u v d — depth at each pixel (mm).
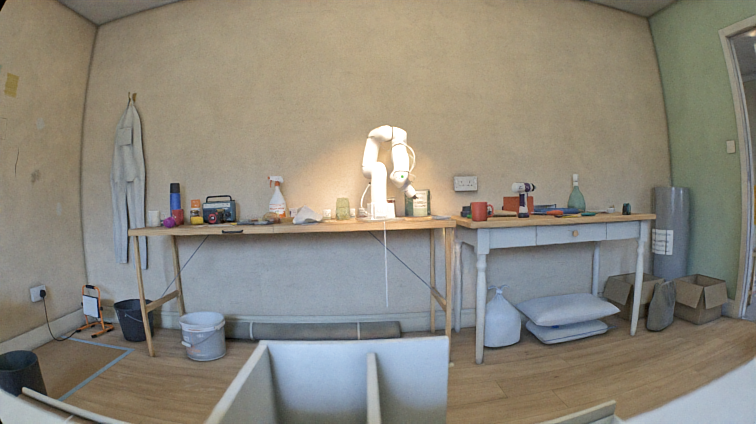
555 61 2490
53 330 1832
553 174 2524
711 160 2064
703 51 1930
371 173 1995
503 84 2478
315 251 2464
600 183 2547
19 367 940
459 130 2476
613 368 1604
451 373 1828
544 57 2484
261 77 2393
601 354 1799
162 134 2370
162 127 2368
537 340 2153
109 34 2292
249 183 2422
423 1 2423
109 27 2288
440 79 2455
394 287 2501
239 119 2399
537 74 2487
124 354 1843
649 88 2542
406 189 2050
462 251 2513
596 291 2468
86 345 1854
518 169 2509
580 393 1437
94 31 2246
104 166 2350
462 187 2460
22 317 1532
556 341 2046
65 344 1786
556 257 2552
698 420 174
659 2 2180
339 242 2470
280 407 698
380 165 1977
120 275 2395
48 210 1928
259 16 2368
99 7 2005
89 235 2365
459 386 1678
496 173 2502
